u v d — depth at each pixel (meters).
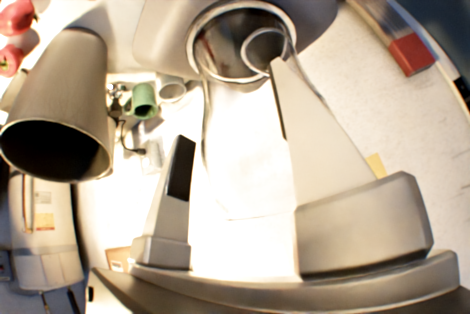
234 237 0.457
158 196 0.073
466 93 0.188
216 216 0.490
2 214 0.656
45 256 0.603
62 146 0.338
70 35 0.242
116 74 0.452
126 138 0.765
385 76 0.316
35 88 0.160
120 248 0.691
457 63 0.204
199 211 0.519
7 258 0.544
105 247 0.798
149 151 0.594
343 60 0.369
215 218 0.491
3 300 0.375
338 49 0.376
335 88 0.377
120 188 0.747
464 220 0.185
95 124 0.244
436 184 0.241
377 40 0.324
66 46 0.224
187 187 0.080
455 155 0.218
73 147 0.360
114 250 0.718
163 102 0.661
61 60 0.205
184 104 0.602
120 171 0.760
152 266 0.057
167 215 0.070
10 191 0.613
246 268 0.428
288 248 0.388
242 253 0.439
